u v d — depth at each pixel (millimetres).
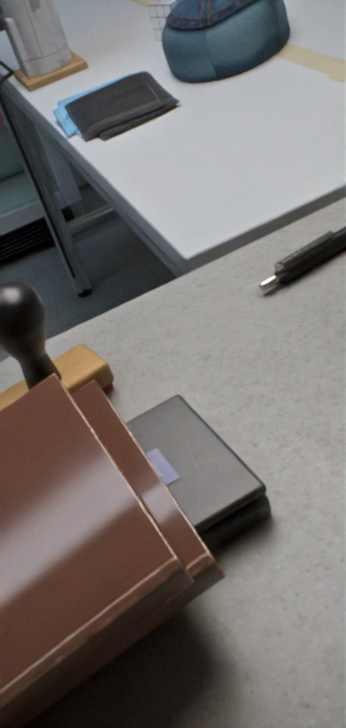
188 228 818
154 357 404
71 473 263
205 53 1113
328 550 282
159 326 425
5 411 299
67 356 395
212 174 905
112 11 1629
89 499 253
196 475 304
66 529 248
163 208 872
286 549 287
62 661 222
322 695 244
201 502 292
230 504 288
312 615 264
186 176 921
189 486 300
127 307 450
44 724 262
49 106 1271
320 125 922
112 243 2486
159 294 451
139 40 1416
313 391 350
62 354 398
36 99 1318
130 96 1131
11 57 1571
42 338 360
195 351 398
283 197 812
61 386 296
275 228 792
